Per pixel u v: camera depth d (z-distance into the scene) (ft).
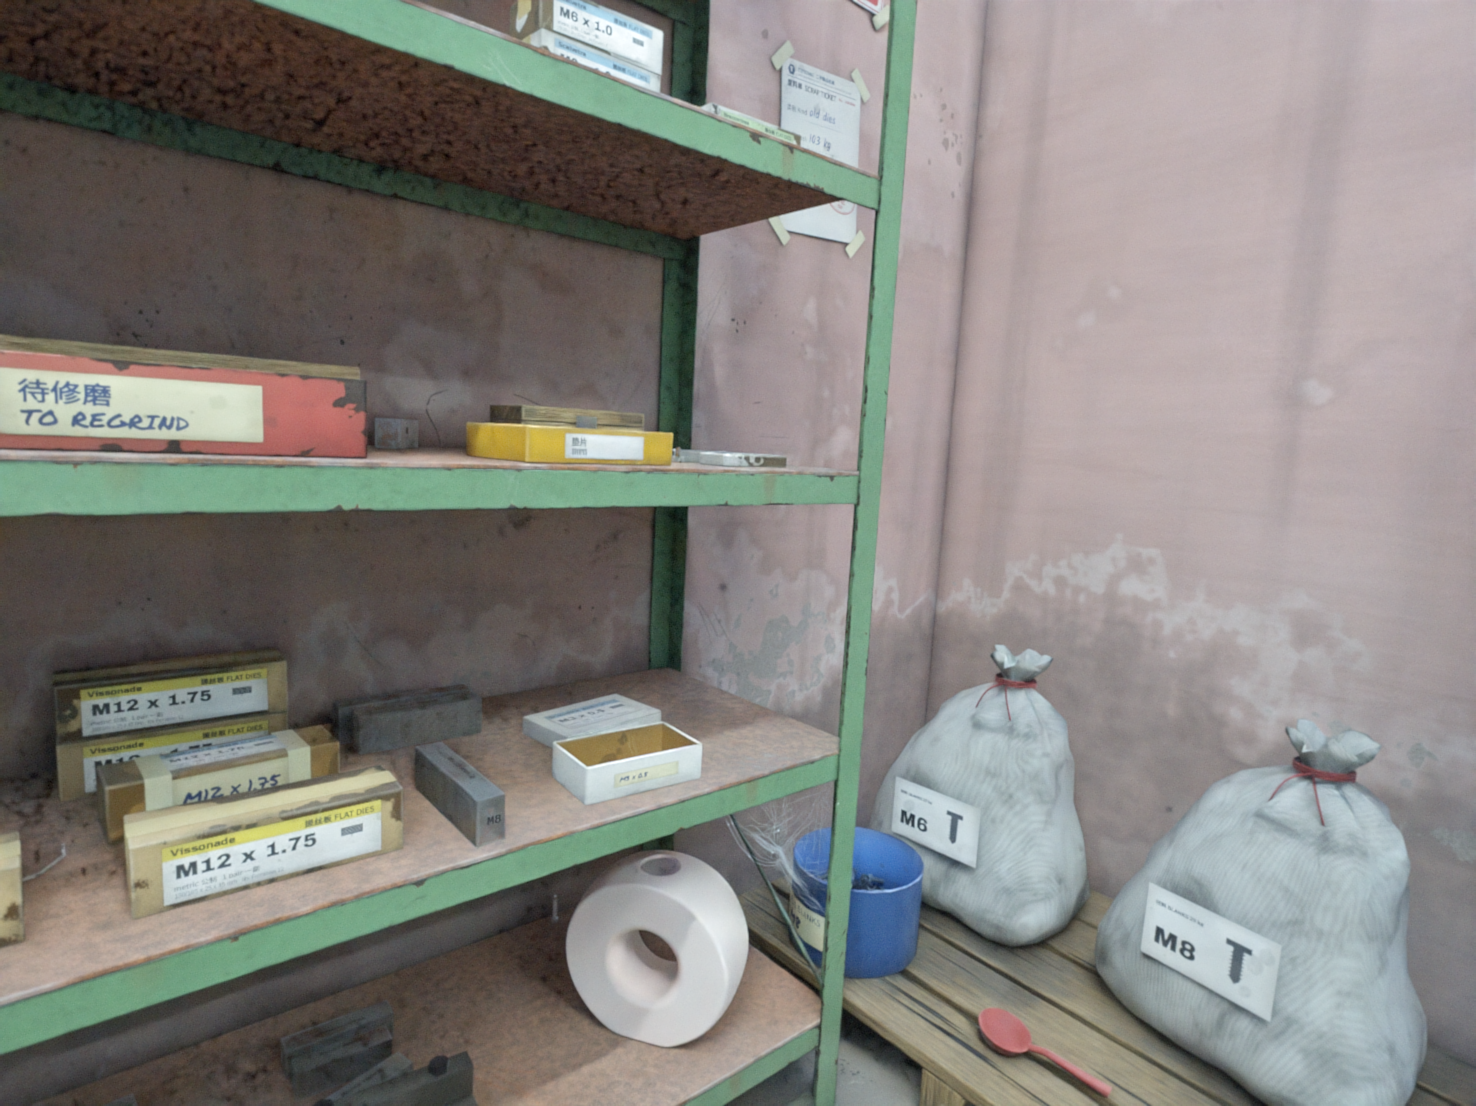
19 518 2.411
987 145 4.947
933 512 5.251
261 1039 2.930
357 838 2.086
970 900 4.114
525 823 2.344
